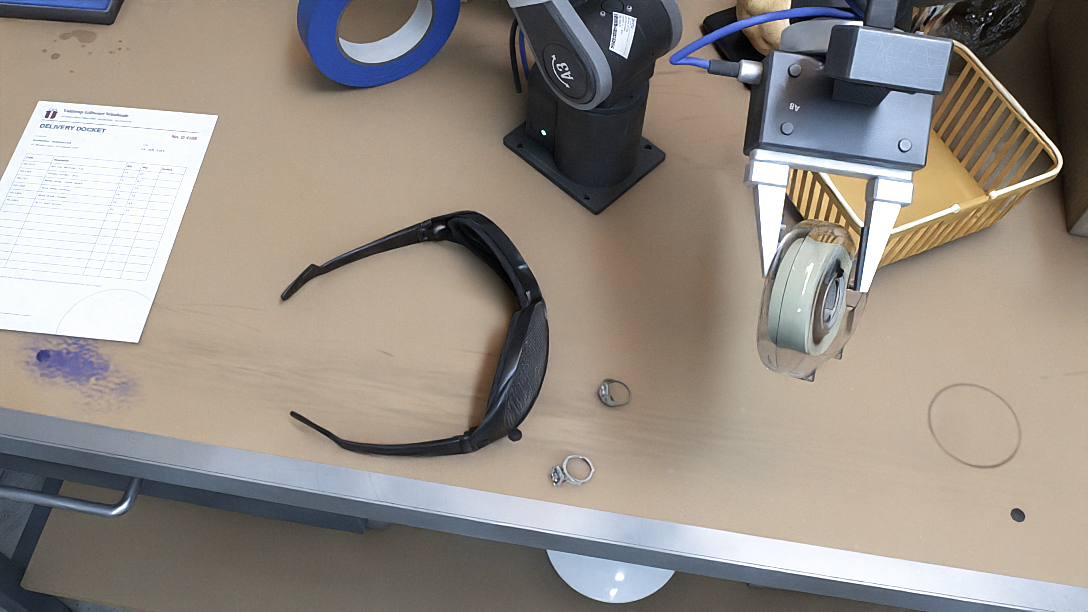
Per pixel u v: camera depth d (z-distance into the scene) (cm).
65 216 76.1
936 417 69.1
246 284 73.4
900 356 71.6
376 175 79.0
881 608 130.8
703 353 71.3
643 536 64.2
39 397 68.2
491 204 77.8
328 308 72.5
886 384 70.4
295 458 66.4
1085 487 66.6
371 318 72.2
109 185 77.8
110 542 132.8
